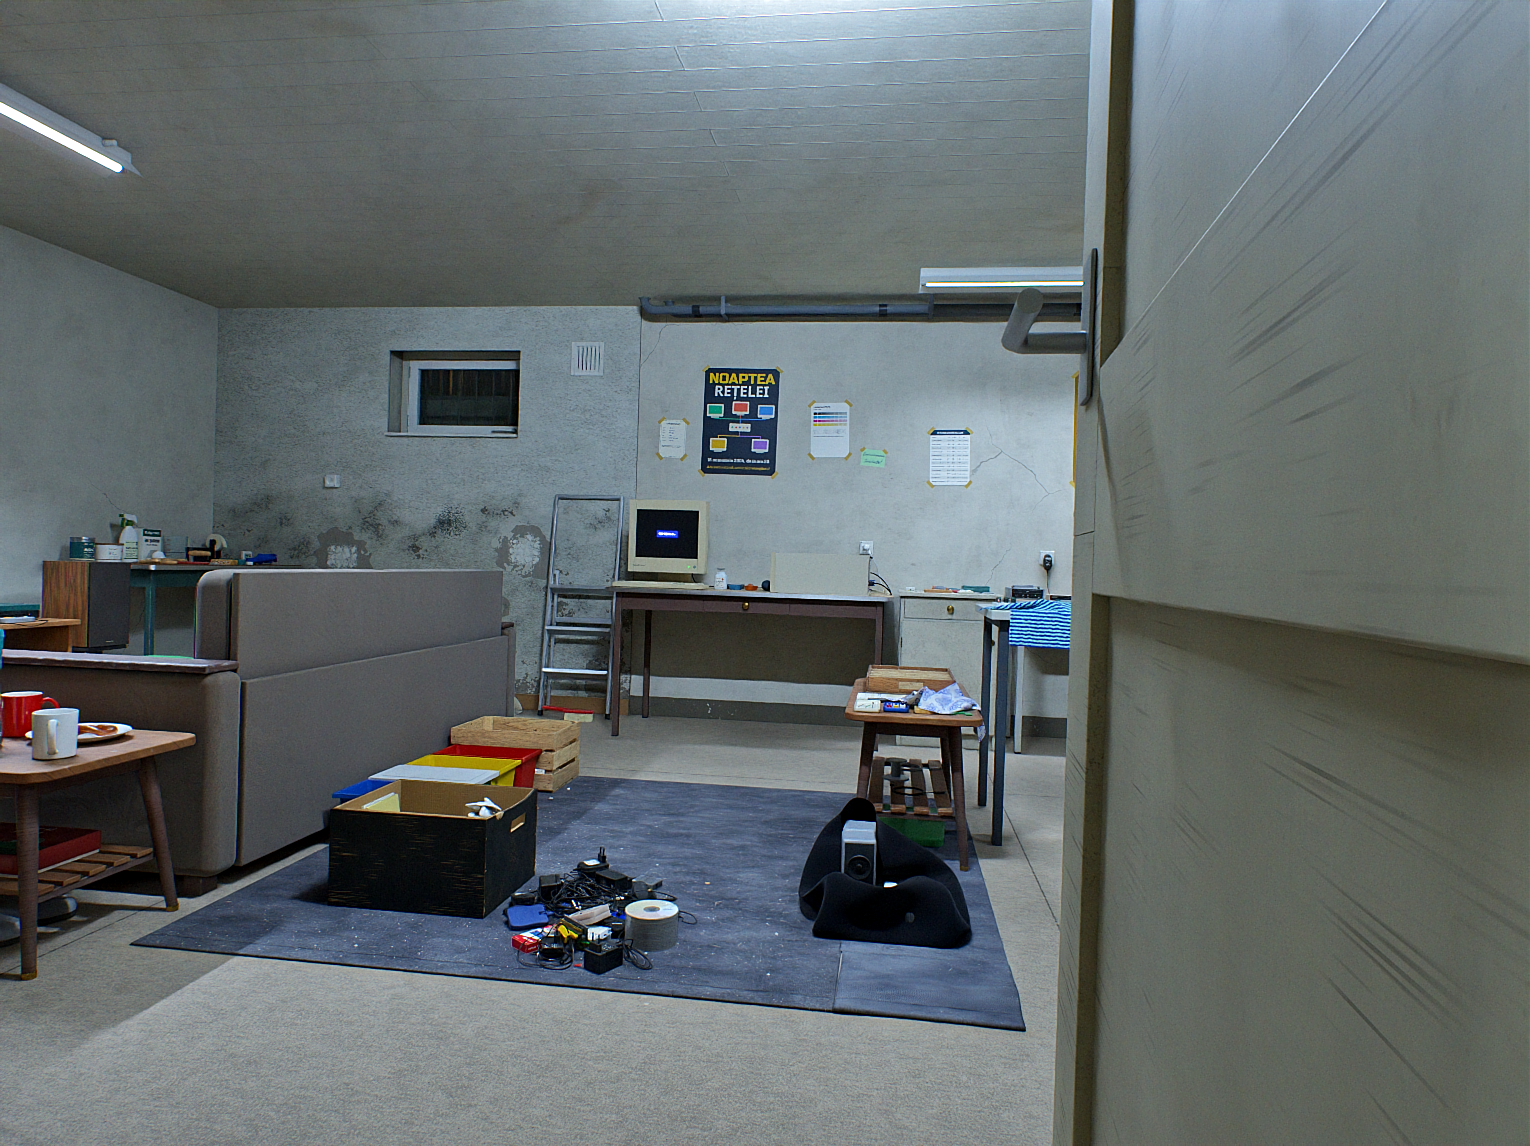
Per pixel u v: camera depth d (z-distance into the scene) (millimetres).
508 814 2357
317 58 2755
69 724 1991
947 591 4634
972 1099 1569
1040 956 2163
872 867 2455
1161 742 498
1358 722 265
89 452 4803
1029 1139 1463
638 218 3962
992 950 2173
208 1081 1550
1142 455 512
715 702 5293
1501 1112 193
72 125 3216
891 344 5151
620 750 4345
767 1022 1810
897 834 2636
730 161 3371
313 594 2762
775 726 5121
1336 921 275
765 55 2661
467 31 2587
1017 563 5065
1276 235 310
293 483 5614
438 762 3328
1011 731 5073
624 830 3042
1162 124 546
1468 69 196
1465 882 209
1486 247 187
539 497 5407
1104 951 642
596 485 5360
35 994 1829
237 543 5665
